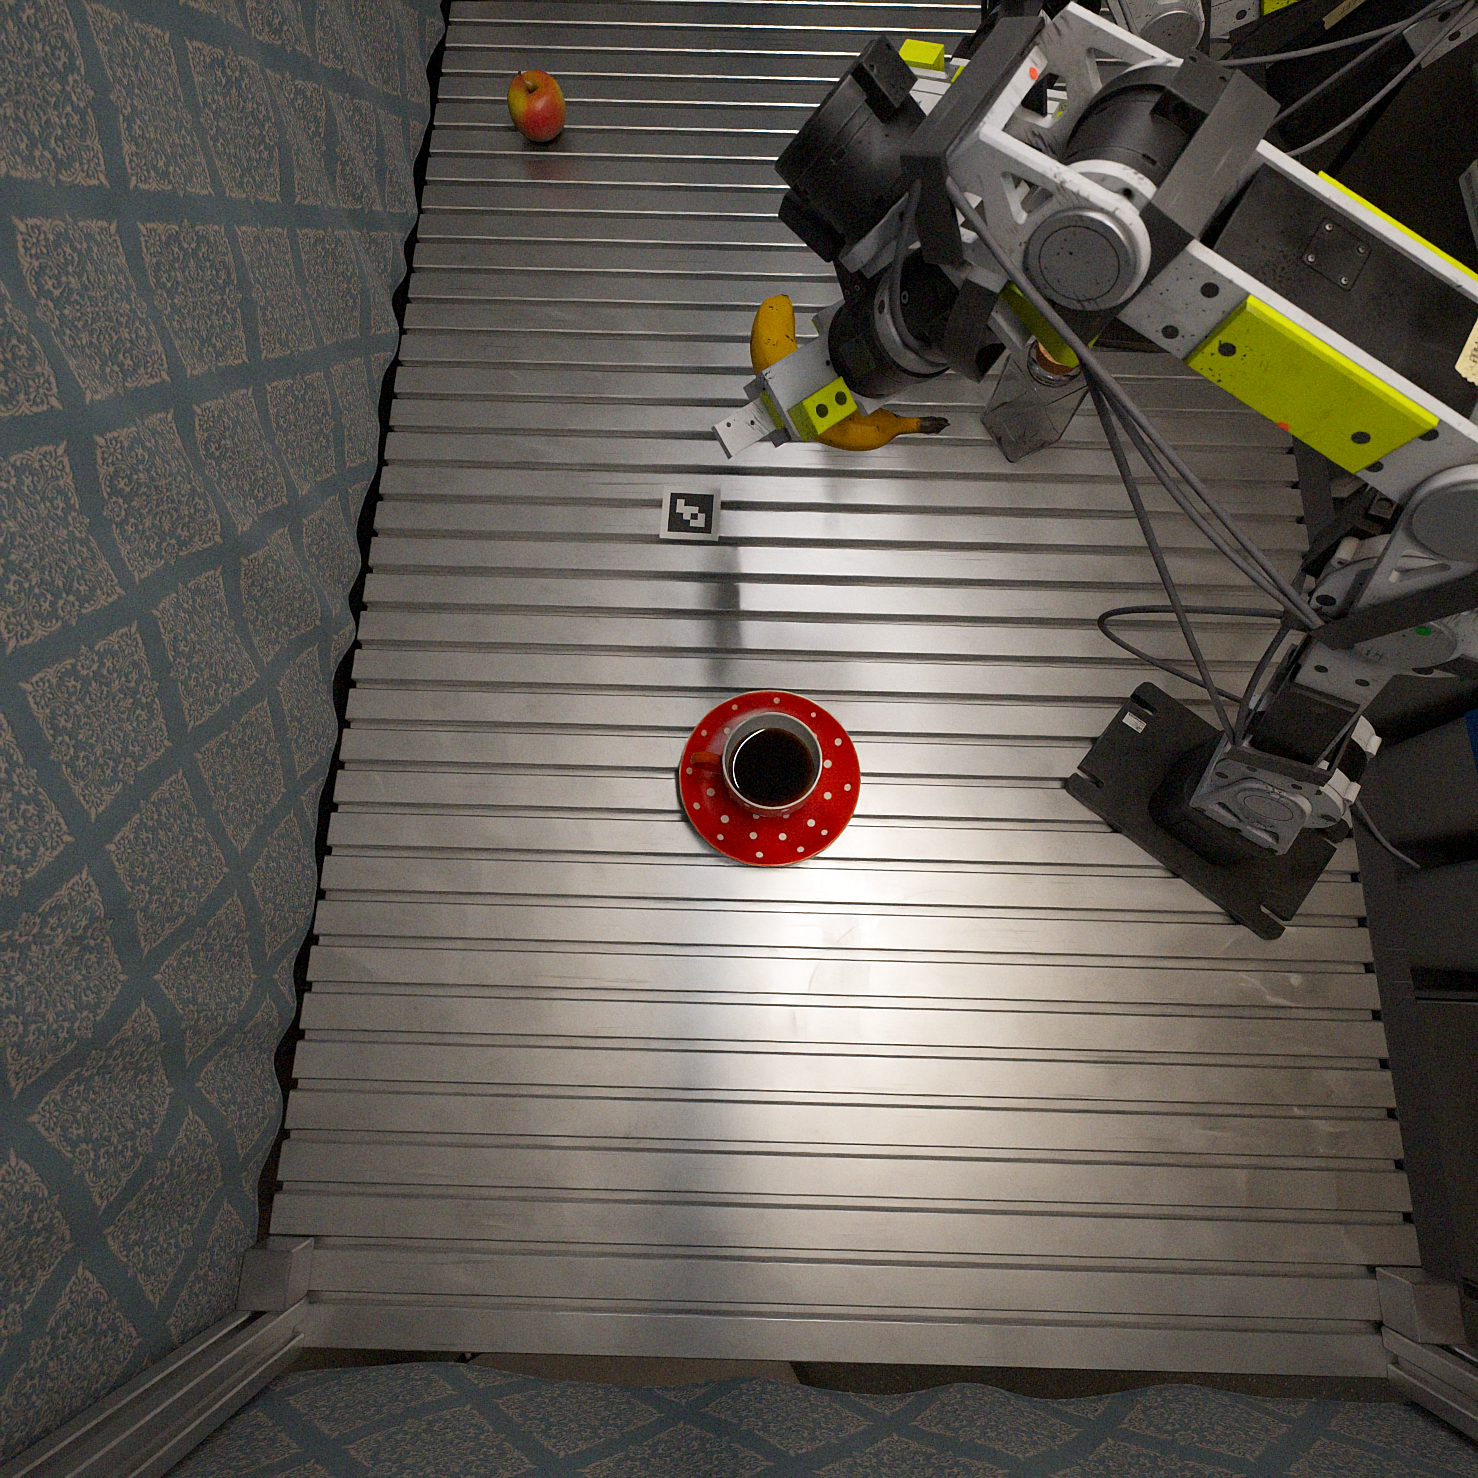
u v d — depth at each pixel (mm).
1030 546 819
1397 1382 632
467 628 792
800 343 883
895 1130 685
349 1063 696
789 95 954
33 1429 454
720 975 715
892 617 802
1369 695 461
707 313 880
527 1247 674
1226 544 404
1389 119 1472
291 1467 511
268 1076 683
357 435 791
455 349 869
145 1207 539
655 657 785
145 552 530
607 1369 1313
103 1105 507
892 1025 705
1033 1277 659
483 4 987
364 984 723
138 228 513
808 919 726
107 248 491
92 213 481
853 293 459
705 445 841
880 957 730
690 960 717
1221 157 303
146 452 513
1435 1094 1378
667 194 919
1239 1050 701
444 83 957
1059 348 393
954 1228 667
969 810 750
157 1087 556
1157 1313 653
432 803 751
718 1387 628
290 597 683
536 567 808
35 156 441
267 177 646
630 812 761
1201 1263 672
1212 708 787
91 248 475
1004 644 790
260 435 646
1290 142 679
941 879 735
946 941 722
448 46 973
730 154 933
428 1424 557
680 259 897
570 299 885
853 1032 703
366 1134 694
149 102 513
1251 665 793
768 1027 704
